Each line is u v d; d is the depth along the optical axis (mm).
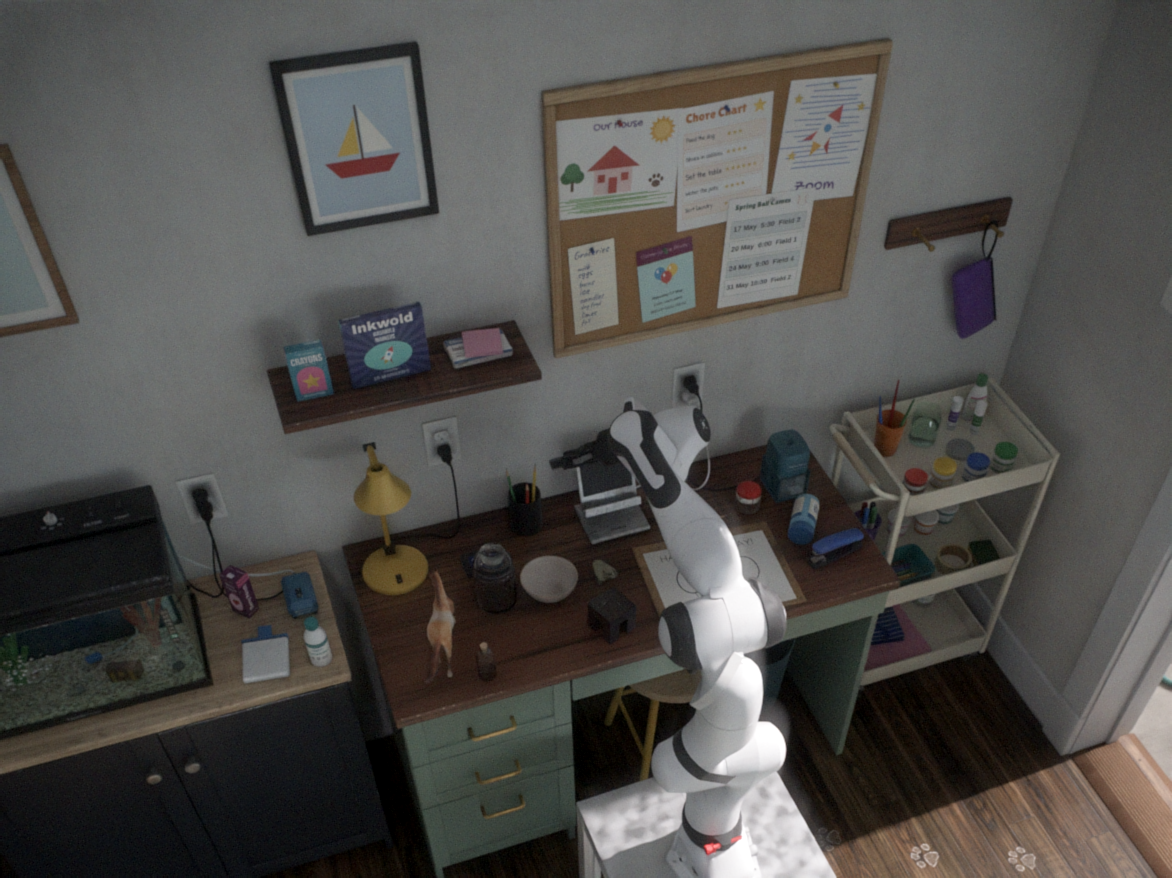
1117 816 3260
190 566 2686
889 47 2338
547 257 2430
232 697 2498
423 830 3073
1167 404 2650
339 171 2131
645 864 2469
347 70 2008
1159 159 2482
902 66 2402
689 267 2560
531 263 2427
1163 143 2460
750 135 2378
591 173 2313
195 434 2437
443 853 2958
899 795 3289
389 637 2625
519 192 2301
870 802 3272
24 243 2026
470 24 2037
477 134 2185
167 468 2473
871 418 3073
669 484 2047
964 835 3213
